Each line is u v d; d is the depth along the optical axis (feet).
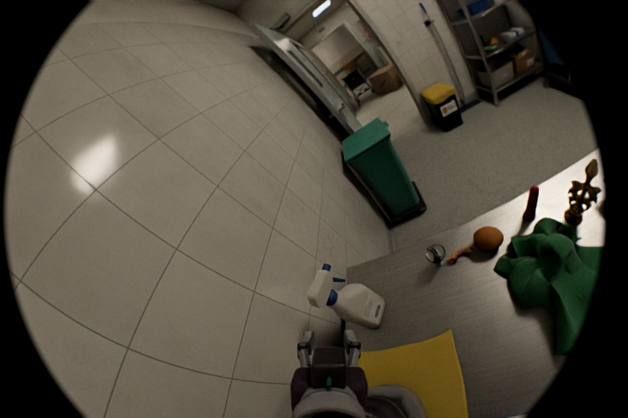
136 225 0.856
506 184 3.146
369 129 4.038
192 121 1.493
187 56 1.750
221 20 3.237
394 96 10.943
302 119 3.805
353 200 3.926
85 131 0.691
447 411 0.604
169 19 1.692
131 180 0.908
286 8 4.305
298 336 1.404
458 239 1.310
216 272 1.158
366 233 3.700
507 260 0.846
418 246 1.585
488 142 4.052
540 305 0.558
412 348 1.067
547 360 0.360
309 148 3.328
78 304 0.456
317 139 3.917
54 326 0.319
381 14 4.053
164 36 1.514
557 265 0.512
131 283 0.717
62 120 0.553
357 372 0.336
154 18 1.438
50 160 0.485
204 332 0.904
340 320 1.909
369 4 3.873
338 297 1.145
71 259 0.501
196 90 1.677
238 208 1.549
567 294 0.422
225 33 3.003
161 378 0.591
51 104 0.477
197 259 1.093
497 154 3.657
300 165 2.756
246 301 1.227
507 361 0.552
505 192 3.098
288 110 3.440
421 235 4.471
